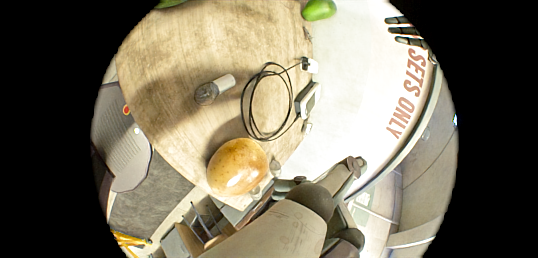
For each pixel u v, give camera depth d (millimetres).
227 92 104
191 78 65
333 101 279
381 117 193
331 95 271
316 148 459
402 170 1134
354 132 290
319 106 324
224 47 70
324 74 239
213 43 59
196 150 101
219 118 111
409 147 135
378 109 188
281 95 187
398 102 127
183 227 698
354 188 434
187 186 748
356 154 329
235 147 102
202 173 117
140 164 228
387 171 235
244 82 115
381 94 158
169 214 574
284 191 110
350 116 269
